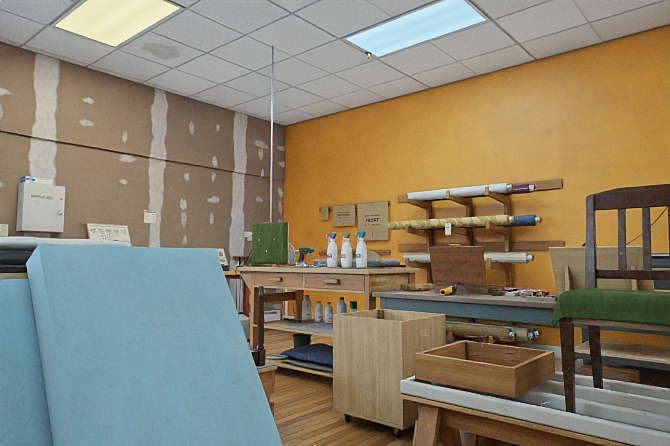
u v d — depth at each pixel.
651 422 1.777
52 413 1.505
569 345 1.868
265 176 7.158
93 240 2.033
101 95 5.407
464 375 2.087
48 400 1.532
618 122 4.545
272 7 4.012
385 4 3.962
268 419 1.888
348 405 2.761
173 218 6.021
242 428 1.791
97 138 5.347
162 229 5.902
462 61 5.085
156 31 4.451
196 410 1.711
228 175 6.687
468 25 4.321
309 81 5.667
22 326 1.618
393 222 5.509
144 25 4.346
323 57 4.984
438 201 5.698
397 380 2.560
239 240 6.773
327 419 2.899
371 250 6.266
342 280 3.568
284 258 4.115
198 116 6.336
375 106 6.392
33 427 1.482
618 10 4.095
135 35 4.526
